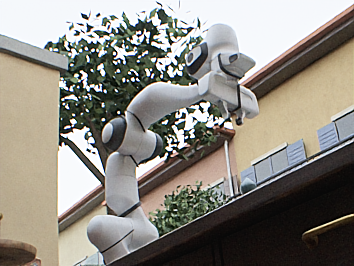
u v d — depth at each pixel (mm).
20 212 3230
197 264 841
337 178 625
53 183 3475
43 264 3243
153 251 872
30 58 3582
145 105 1526
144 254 893
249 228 759
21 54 3526
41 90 3619
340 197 641
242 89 1337
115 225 1516
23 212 3245
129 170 1623
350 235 623
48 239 3322
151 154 1652
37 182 3385
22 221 3222
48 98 3645
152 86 1519
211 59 1332
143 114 1552
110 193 1587
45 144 3517
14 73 3488
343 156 596
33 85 3580
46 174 3454
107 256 1516
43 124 3551
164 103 1517
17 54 3512
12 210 3192
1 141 3270
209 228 768
